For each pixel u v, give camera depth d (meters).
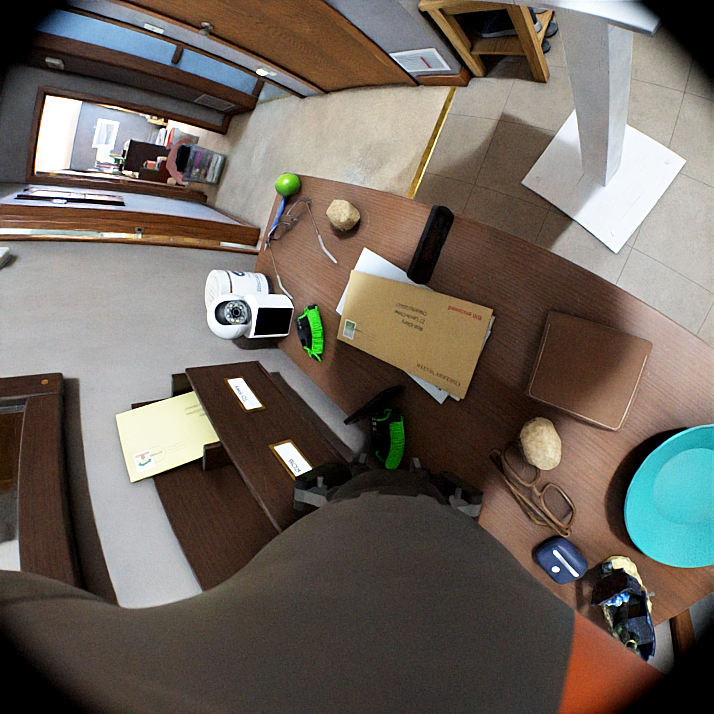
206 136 3.207
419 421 0.385
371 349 0.422
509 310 0.294
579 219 0.775
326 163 1.611
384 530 0.063
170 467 0.274
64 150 3.743
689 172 0.478
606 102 0.351
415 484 0.139
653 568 0.170
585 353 0.227
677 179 0.513
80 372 0.336
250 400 0.363
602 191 0.698
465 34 0.772
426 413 0.377
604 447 0.226
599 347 0.217
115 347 0.419
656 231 0.603
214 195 2.872
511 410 0.299
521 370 0.289
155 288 0.668
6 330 0.312
